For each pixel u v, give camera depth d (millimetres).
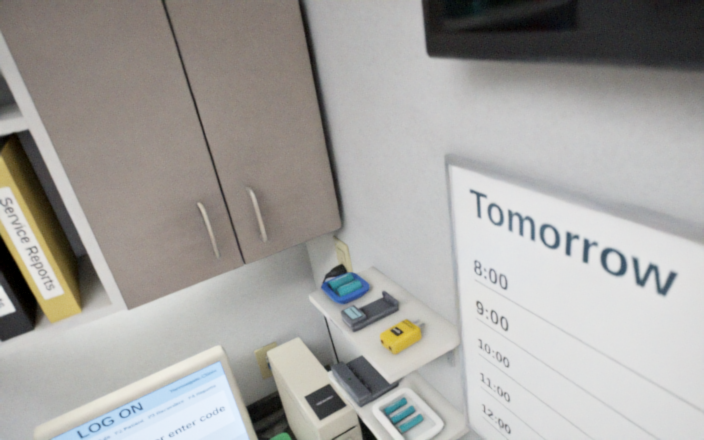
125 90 762
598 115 451
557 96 483
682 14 285
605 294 505
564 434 649
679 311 438
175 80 793
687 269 417
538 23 372
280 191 952
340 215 1097
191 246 897
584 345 557
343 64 838
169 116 806
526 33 385
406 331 786
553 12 357
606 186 471
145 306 1227
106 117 760
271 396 1508
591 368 561
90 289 942
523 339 653
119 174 796
